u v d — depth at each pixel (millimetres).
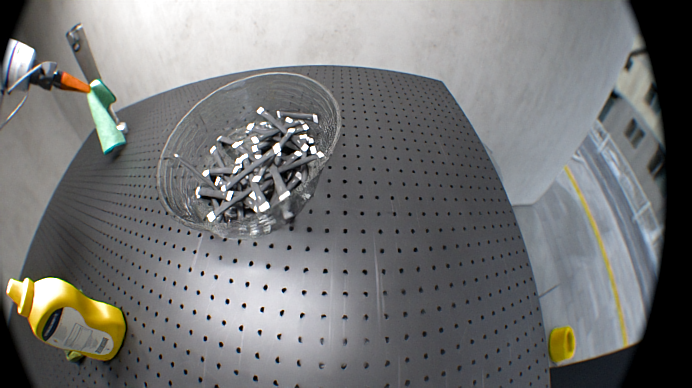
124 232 242
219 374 154
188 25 497
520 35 408
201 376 148
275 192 288
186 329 177
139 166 341
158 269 216
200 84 555
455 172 322
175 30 496
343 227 266
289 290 219
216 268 228
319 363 173
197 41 552
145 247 232
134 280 197
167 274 214
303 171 303
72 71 382
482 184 306
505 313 175
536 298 171
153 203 282
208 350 168
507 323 166
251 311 202
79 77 436
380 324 196
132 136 424
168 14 441
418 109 433
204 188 283
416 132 381
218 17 503
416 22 514
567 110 521
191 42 549
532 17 331
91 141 471
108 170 342
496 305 185
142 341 150
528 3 303
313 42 603
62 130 553
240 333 186
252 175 264
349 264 238
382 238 256
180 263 226
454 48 548
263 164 271
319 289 221
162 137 399
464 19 459
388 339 188
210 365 158
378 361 172
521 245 229
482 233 251
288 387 156
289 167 283
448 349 168
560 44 326
